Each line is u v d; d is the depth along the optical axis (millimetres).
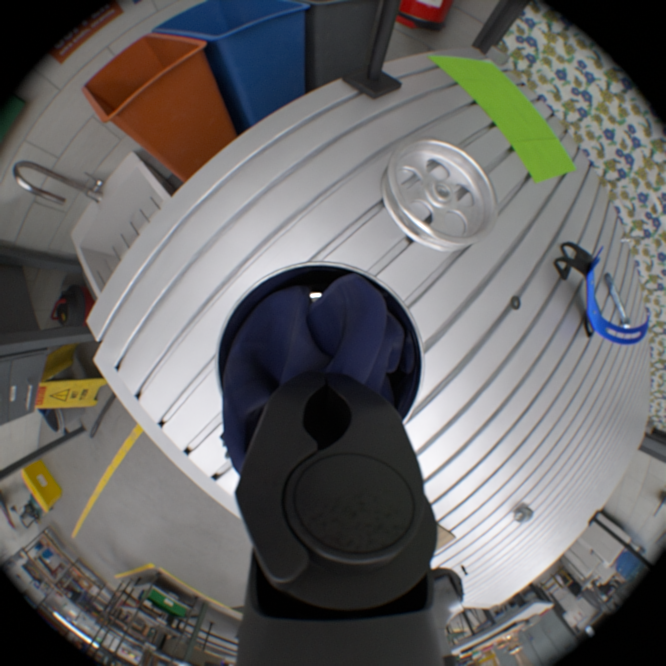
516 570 305
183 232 216
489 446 250
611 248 229
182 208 213
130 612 662
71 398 800
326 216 219
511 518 271
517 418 256
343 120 207
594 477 283
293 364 164
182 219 216
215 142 511
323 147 218
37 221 401
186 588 1214
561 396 249
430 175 210
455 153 192
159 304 232
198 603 1252
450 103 204
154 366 232
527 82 182
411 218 193
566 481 272
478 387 241
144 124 287
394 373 223
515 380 242
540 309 244
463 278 228
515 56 141
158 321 224
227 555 1141
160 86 226
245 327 182
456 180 211
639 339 136
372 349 160
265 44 268
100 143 438
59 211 485
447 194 208
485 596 315
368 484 65
